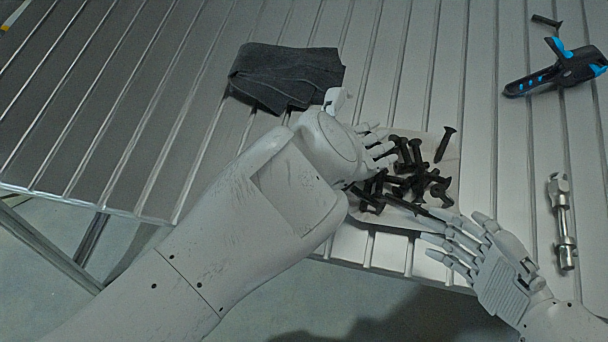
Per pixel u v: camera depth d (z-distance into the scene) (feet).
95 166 2.385
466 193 2.332
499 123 2.568
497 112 2.612
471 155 2.453
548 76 2.661
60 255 3.741
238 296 1.169
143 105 2.600
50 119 2.540
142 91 2.654
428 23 2.986
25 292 4.636
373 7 3.060
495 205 2.310
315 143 1.372
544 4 3.100
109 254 4.858
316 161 1.394
